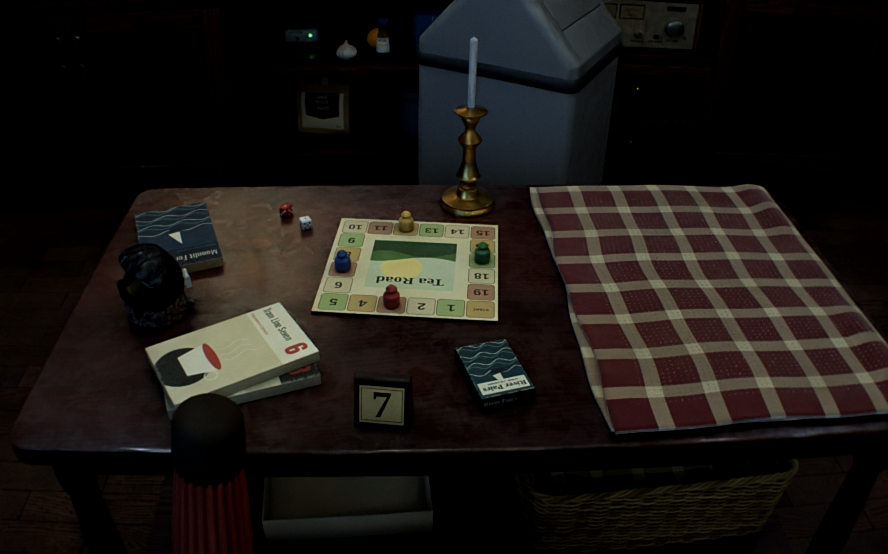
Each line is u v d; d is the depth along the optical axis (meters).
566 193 1.276
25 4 1.982
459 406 0.875
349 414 0.860
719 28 2.125
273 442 0.821
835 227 2.380
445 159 1.800
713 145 2.310
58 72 2.099
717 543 1.185
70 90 2.132
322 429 0.840
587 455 0.834
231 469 0.529
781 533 1.198
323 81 2.420
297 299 1.035
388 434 0.837
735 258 1.130
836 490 1.488
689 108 2.236
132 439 0.814
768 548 1.174
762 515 1.159
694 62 2.181
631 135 2.278
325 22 2.478
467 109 1.164
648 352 0.946
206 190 1.281
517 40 1.571
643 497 1.087
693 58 2.174
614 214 1.227
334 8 2.454
